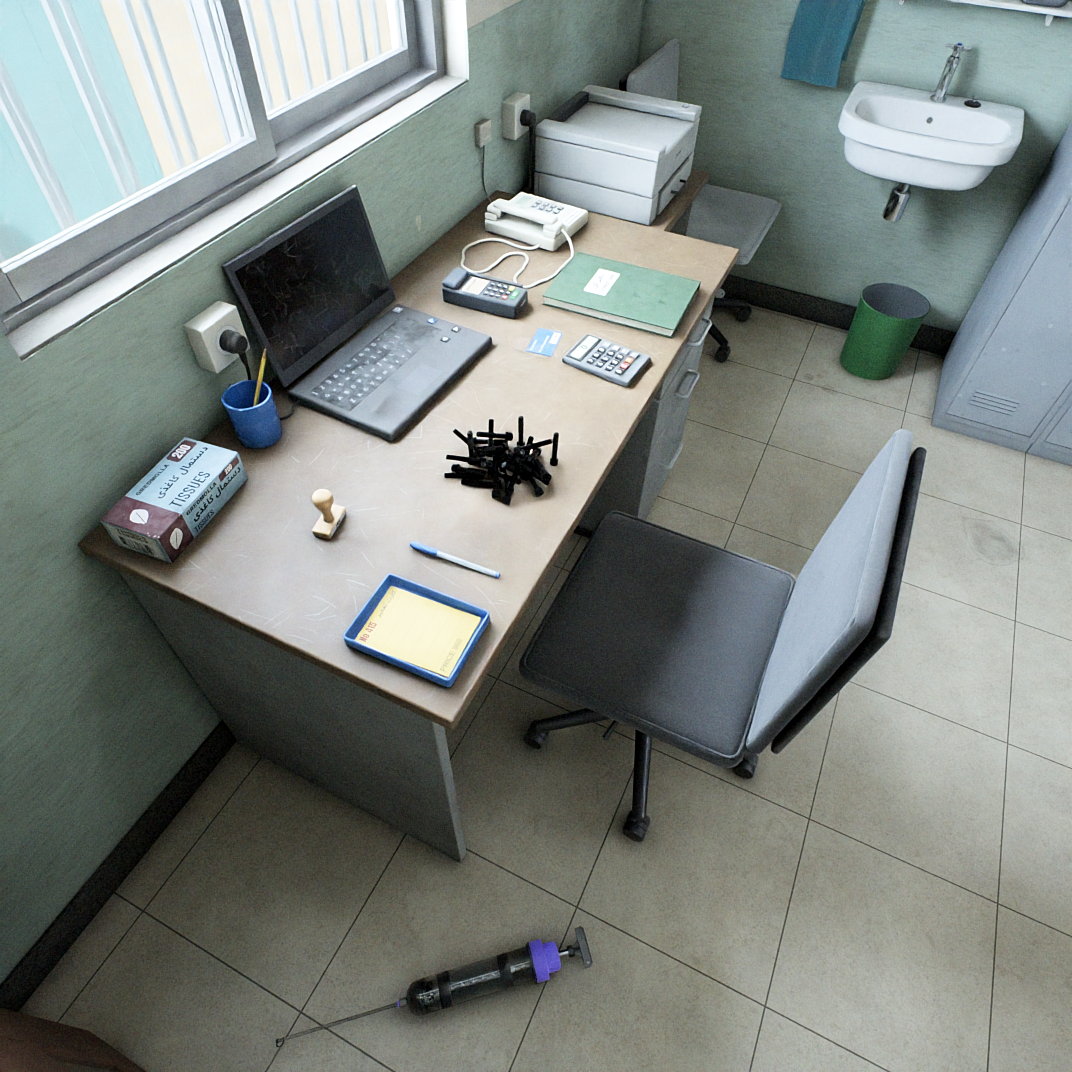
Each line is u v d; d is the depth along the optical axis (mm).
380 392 1344
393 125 1468
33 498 1031
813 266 2779
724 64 2445
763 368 2711
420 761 1184
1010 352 2227
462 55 1617
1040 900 1528
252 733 1574
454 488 1219
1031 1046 1362
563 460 1269
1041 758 1734
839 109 2389
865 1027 1376
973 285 2578
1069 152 2015
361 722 1179
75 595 1156
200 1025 1355
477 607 1036
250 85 1205
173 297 1127
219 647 1239
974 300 2595
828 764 1712
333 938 1453
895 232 2570
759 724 1181
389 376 1375
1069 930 1492
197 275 1154
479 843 1578
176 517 1084
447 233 1782
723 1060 1338
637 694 1305
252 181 1267
